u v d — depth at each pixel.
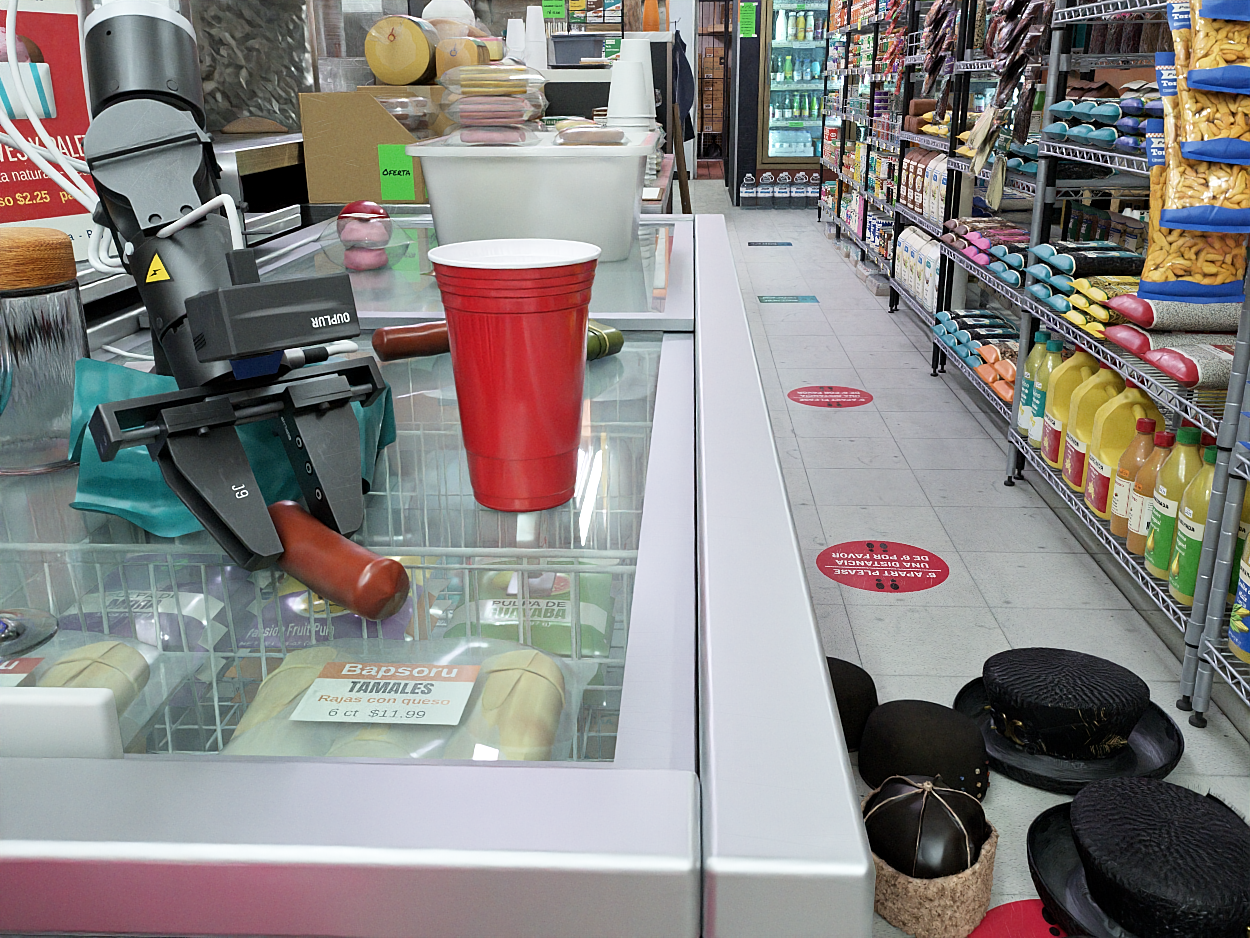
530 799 0.371
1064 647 2.274
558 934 0.351
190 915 0.355
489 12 8.301
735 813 0.364
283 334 0.540
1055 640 2.302
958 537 2.819
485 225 1.510
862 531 2.860
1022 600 2.478
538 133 1.841
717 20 16.171
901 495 3.105
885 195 6.058
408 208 2.075
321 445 0.610
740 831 0.355
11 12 0.644
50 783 0.383
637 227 1.759
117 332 1.137
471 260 0.701
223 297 0.522
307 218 2.090
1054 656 1.924
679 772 0.385
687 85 8.339
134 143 0.598
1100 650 2.262
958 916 1.494
